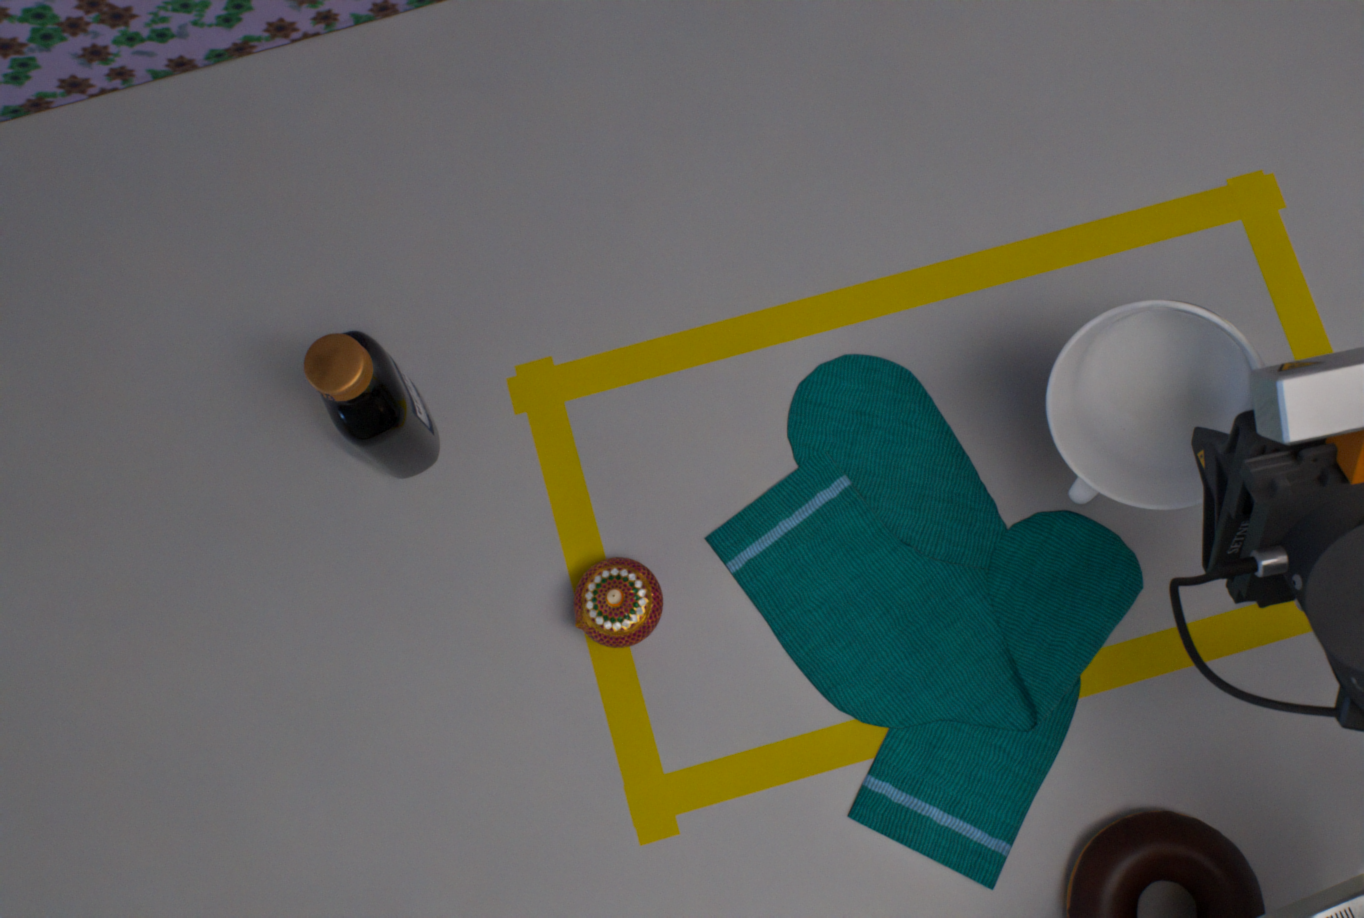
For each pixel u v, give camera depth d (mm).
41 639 792
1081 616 766
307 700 781
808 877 755
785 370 815
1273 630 776
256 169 849
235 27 836
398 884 759
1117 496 656
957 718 765
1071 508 794
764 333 820
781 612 782
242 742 777
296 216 842
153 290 835
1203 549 610
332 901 758
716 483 802
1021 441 802
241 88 861
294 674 784
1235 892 711
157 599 795
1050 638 765
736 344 819
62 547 803
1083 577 777
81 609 795
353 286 832
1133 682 772
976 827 755
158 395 821
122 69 844
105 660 789
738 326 821
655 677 779
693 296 826
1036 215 831
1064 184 835
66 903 761
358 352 677
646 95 853
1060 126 843
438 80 859
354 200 844
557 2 868
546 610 789
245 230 841
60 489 810
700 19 863
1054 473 798
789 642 779
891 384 808
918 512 792
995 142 841
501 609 789
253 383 821
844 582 784
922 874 754
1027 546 785
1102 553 781
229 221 843
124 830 769
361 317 828
